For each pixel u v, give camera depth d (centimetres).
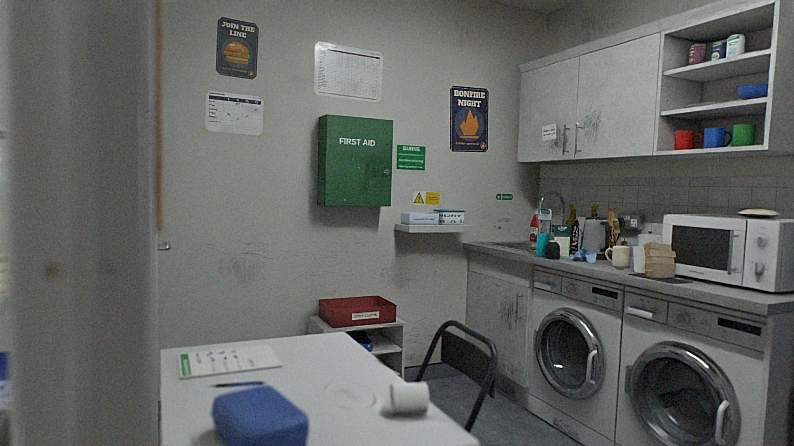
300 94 282.4
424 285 325.5
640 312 216.4
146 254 61.1
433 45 315.1
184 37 255.5
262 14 270.6
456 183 329.8
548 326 267.0
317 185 290.0
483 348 321.2
